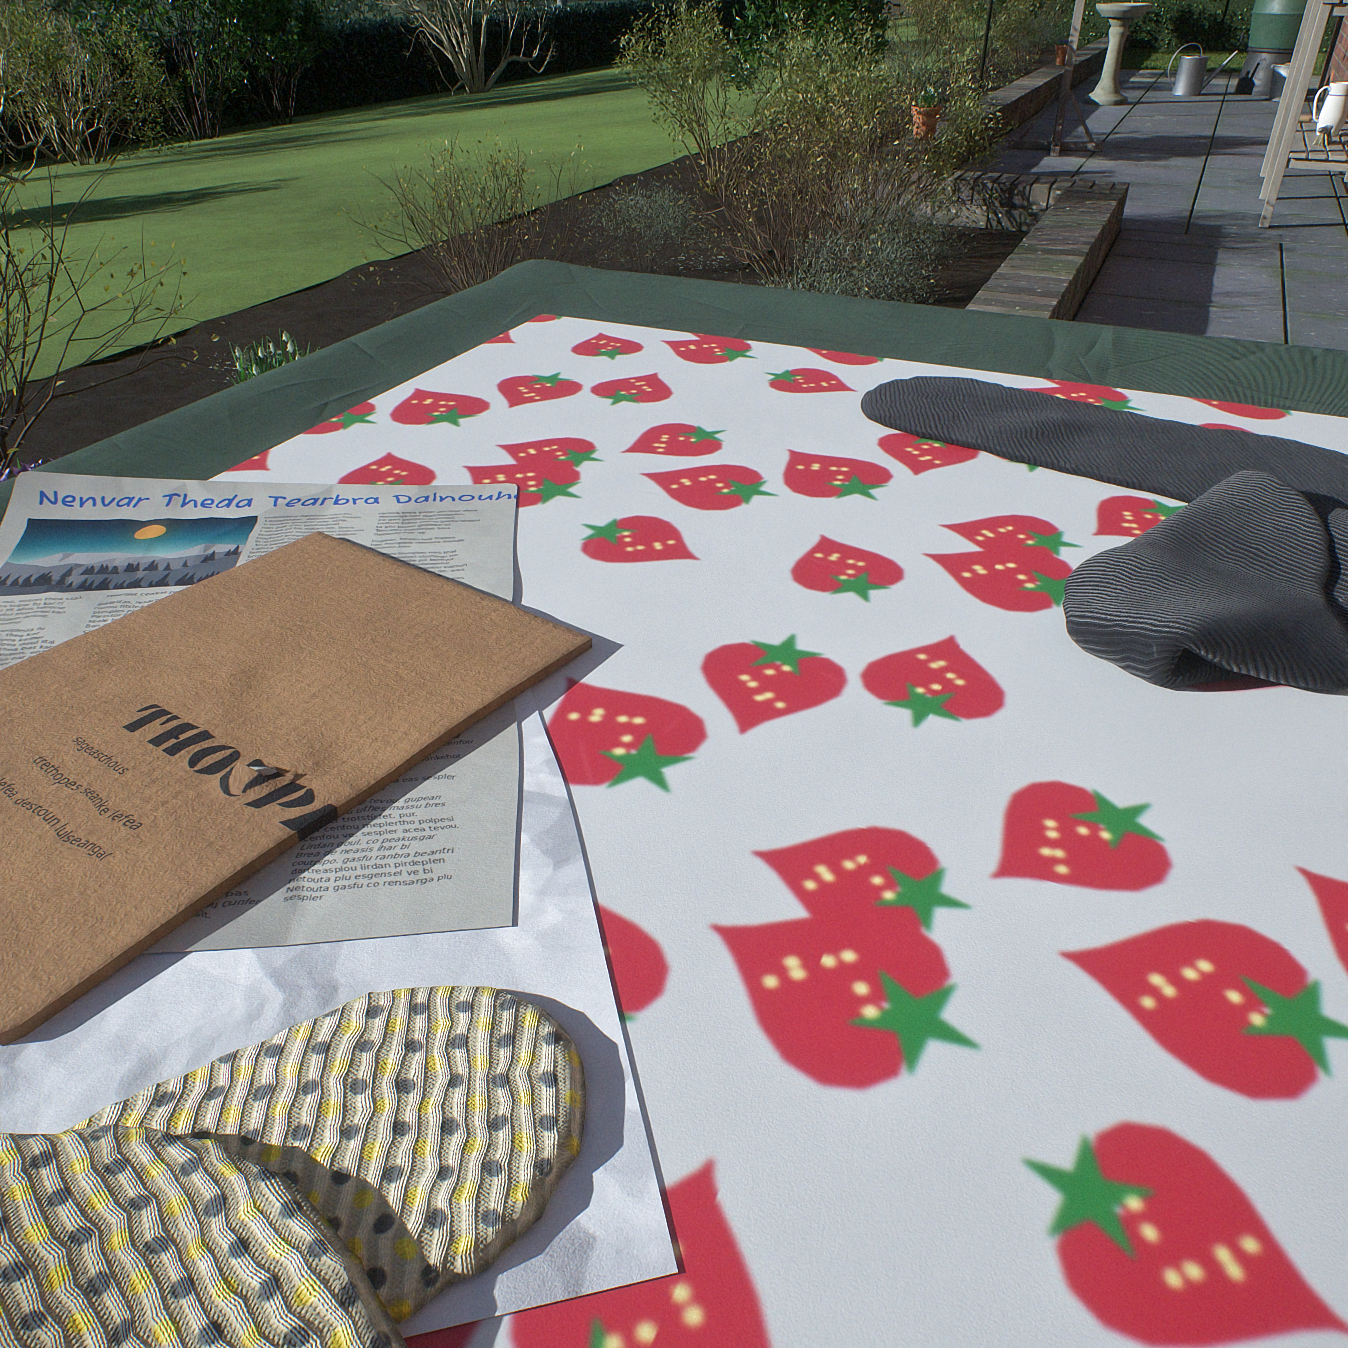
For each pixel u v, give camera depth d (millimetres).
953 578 426
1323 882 286
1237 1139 224
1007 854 295
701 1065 239
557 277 814
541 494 493
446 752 331
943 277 3754
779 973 261
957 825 305
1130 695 359
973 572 430
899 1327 193
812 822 306
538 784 319
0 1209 196
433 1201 208
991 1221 209
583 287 798
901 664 374
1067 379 629
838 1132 225
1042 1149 222
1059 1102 231
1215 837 301
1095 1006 252
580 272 823
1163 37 12798
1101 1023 248
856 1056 241
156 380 2841
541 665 365
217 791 308
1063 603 396
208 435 550
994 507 481
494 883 284
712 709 352
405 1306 193
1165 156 6031
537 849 296
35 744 326
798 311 743
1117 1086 235
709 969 262
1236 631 349
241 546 449
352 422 570
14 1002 248
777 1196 214
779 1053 242
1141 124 7175
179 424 557
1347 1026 248
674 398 601
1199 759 330
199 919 274
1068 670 371
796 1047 243
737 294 772
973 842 299
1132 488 496
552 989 256
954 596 414
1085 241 3420
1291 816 308
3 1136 211
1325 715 349
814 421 571
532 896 281
